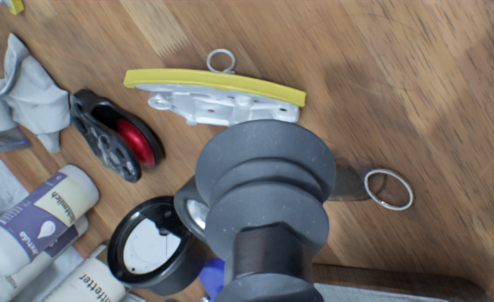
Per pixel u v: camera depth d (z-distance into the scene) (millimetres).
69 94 556
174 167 521
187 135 477
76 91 521
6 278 652
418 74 308
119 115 505
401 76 315
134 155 483
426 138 331
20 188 895
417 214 373
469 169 326
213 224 95
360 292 408
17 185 893
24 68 551
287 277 80
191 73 360
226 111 392
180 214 464
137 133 493
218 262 567
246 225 92
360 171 379
